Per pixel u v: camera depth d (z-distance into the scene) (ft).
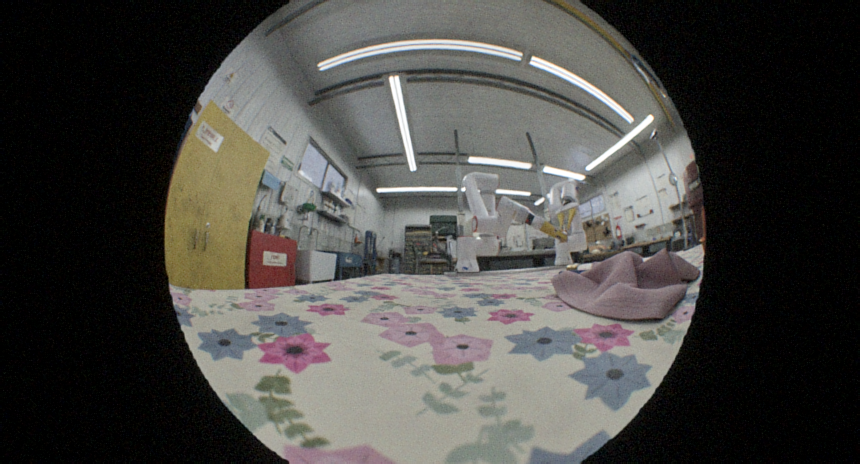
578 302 0.550
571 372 0.174
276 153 4.167
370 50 3.289
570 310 0.521
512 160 8.205
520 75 4.868
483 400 0.173
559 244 3.326
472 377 0.245
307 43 2.338
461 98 6.894
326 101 6.065
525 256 5.244
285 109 3.857
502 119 8.072
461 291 1.371
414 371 0.271
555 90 5.027
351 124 8.299
